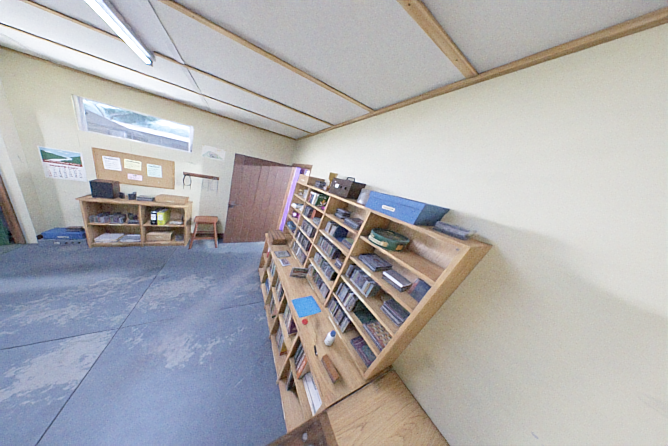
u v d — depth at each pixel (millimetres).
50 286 1522
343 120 1480
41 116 1689
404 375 786
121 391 991
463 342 617
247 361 1271
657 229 362
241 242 3052
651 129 380
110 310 1427
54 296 1444
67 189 1997
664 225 356
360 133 1320
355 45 651
